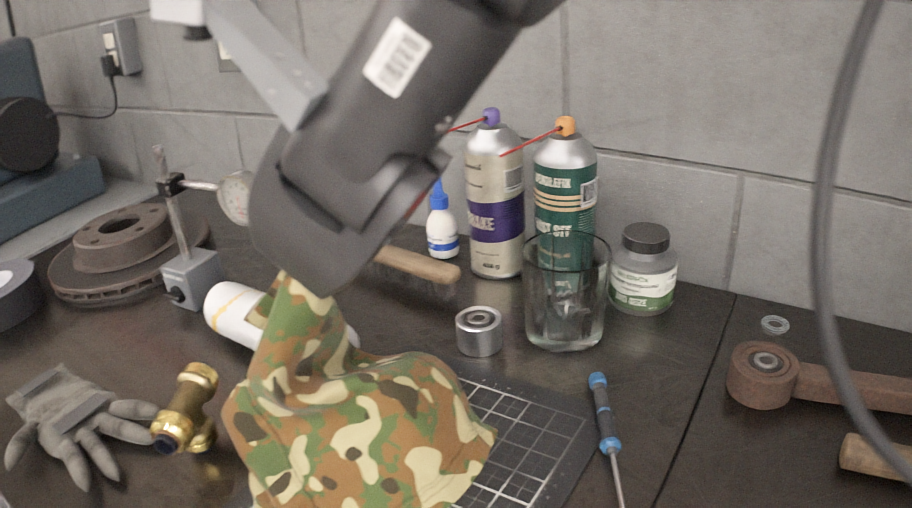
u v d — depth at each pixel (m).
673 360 0.552
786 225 0.595
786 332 0.572
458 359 0.580
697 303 0.633
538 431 0.483
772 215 0.600
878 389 0.443
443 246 0.745
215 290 0.615
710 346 0.565
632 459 0.450
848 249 0.567
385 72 0.261
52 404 0.512
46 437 0.473
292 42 0.847
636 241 0.592
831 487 0.394
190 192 1.056
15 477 0.442
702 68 0.572
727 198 0.620
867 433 0.190
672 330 0.594
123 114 1.206
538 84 0.679
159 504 0.427
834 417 0.458
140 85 1.119
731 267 0.652
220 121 1.022
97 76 1.206
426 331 0.625
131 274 0.736
